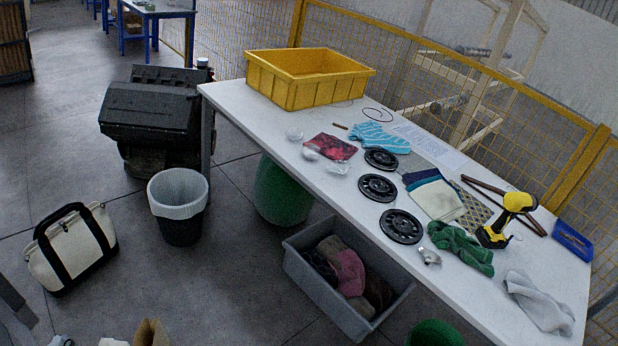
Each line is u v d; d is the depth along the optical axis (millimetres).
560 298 761
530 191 2922
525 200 788
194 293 1369
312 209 2032
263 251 1672
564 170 1105
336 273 1506
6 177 1574
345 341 1333
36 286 1132
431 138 1465
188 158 1861
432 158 1297
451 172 1235
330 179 1018
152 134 1533
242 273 1527
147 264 1425
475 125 4138
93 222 1239
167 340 1052
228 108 1273
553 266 876
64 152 1914
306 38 6139
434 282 747
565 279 833
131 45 3998
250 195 2014
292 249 1452
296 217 1760
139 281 1338
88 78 2918
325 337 1333
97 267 1301
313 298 1465
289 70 1698
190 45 3048
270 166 1636
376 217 912
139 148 1845
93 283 1252
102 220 1292
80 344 1013
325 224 1684
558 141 4783
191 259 1519
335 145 1186
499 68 3760
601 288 1888
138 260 1428
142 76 1773
